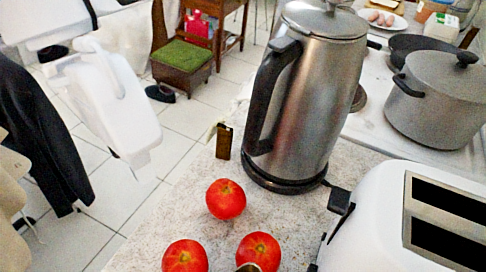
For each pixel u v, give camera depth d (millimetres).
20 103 1020
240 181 551
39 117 1034
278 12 1973
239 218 496
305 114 426
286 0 1879
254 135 409
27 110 1042
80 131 1879
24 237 1366
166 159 1788
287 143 464
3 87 1005
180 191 522
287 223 498
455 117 599
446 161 648
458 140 637
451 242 300
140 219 1491
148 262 429
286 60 360
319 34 368
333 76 393
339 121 452
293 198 536
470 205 331
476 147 686
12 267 882
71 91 308
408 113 652
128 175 1675
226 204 451
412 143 680
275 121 452
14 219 1423
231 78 2484
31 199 1506
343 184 571
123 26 2089
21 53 2242
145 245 446
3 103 1032
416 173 344
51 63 308
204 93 2297
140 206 1544
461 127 612
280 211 514
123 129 217
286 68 404
